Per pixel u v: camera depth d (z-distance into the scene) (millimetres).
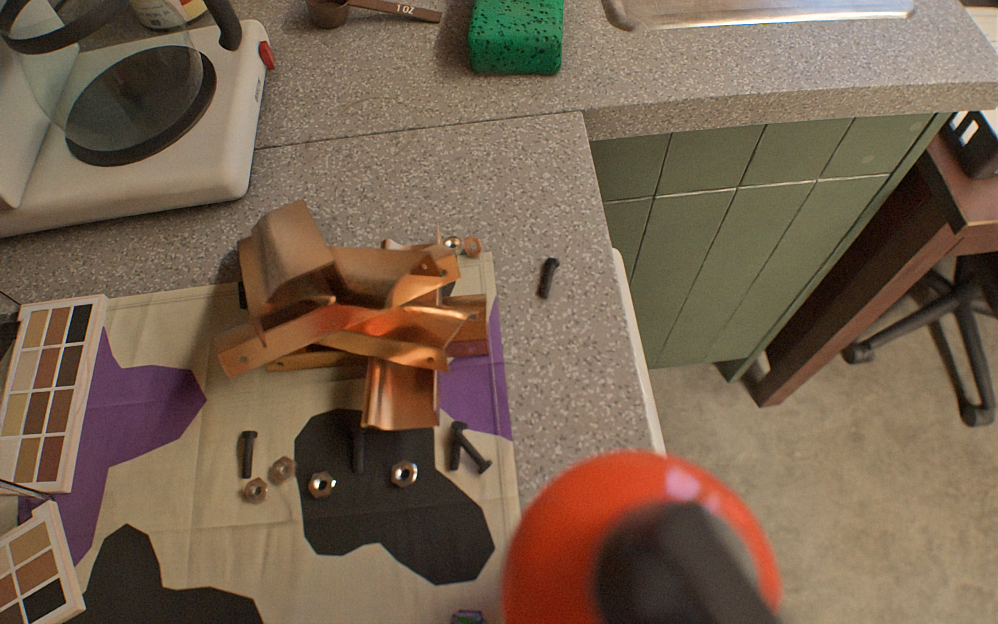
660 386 1324
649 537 97
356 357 381
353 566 333
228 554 337
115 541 342
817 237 789
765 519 1185
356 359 383
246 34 490
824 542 1157
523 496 348
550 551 142
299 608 323
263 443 367
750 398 1302
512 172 458
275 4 570
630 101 486
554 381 379
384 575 330
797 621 1094
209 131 439
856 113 518
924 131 609
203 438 370
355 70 518
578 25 532
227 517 347
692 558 91
